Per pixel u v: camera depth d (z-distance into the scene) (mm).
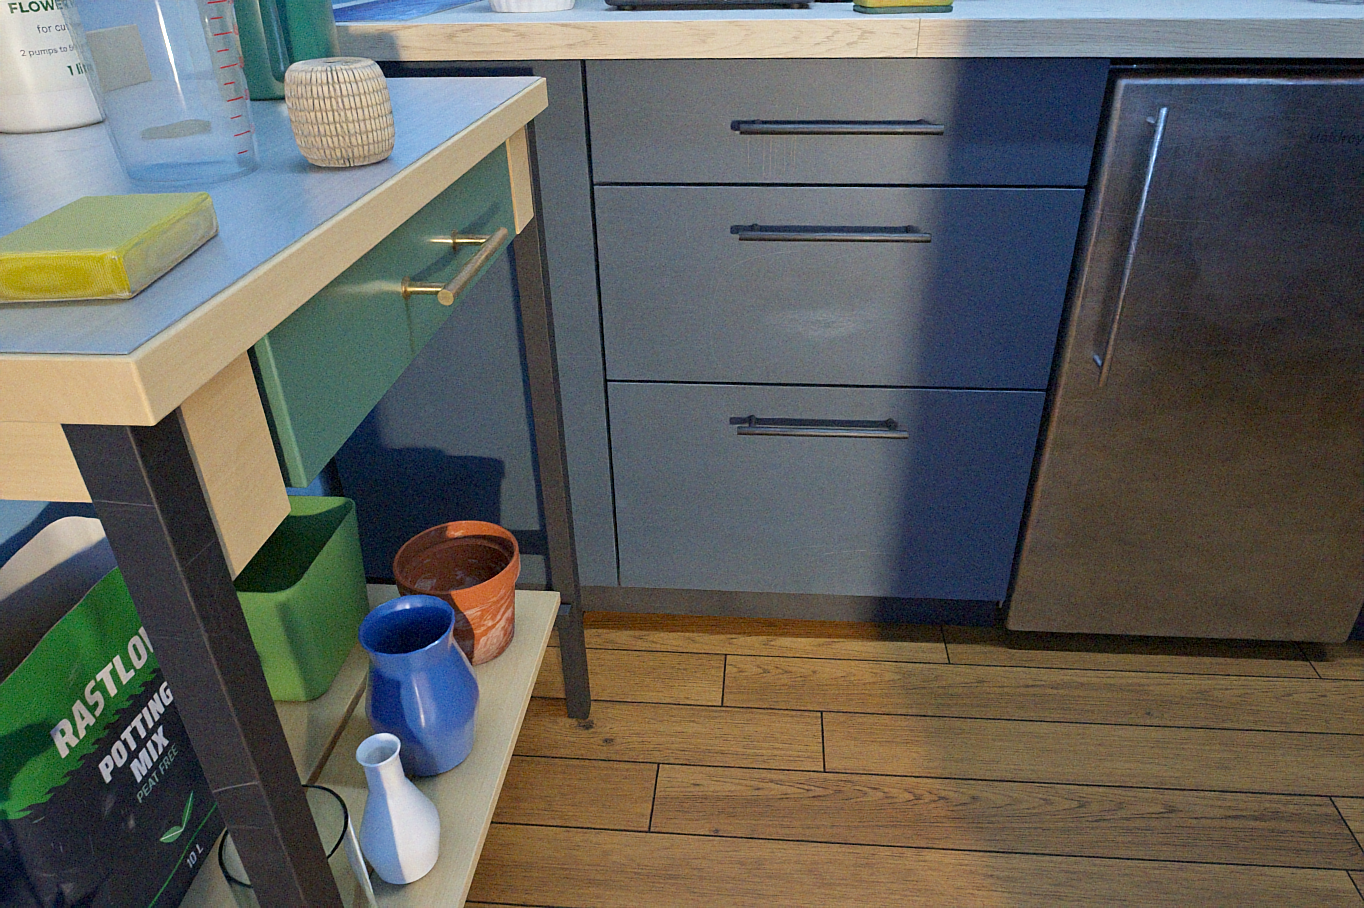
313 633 1023
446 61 1081
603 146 1116
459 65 1082
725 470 1334
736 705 1373
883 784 1243
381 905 839
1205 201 1090
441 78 936
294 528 1152
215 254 440
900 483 1321
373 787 809
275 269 434
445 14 1141
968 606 1497
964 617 1509
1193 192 1086
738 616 1546
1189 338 1177
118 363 338
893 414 1266
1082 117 1055
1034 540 1351
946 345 1209
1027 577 1385
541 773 1268
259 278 421
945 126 1072
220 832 901
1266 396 1208
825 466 1317
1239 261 1123
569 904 1097
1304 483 1268
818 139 1091
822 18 1010
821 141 1092
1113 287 1152
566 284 1209
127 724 761
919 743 1304
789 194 1127
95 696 727
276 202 522
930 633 1504
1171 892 1096
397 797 819
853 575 1410
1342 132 1039
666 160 1118
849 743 1306
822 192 1122
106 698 740
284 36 814
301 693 1050
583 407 1300
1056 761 1271
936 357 1219
